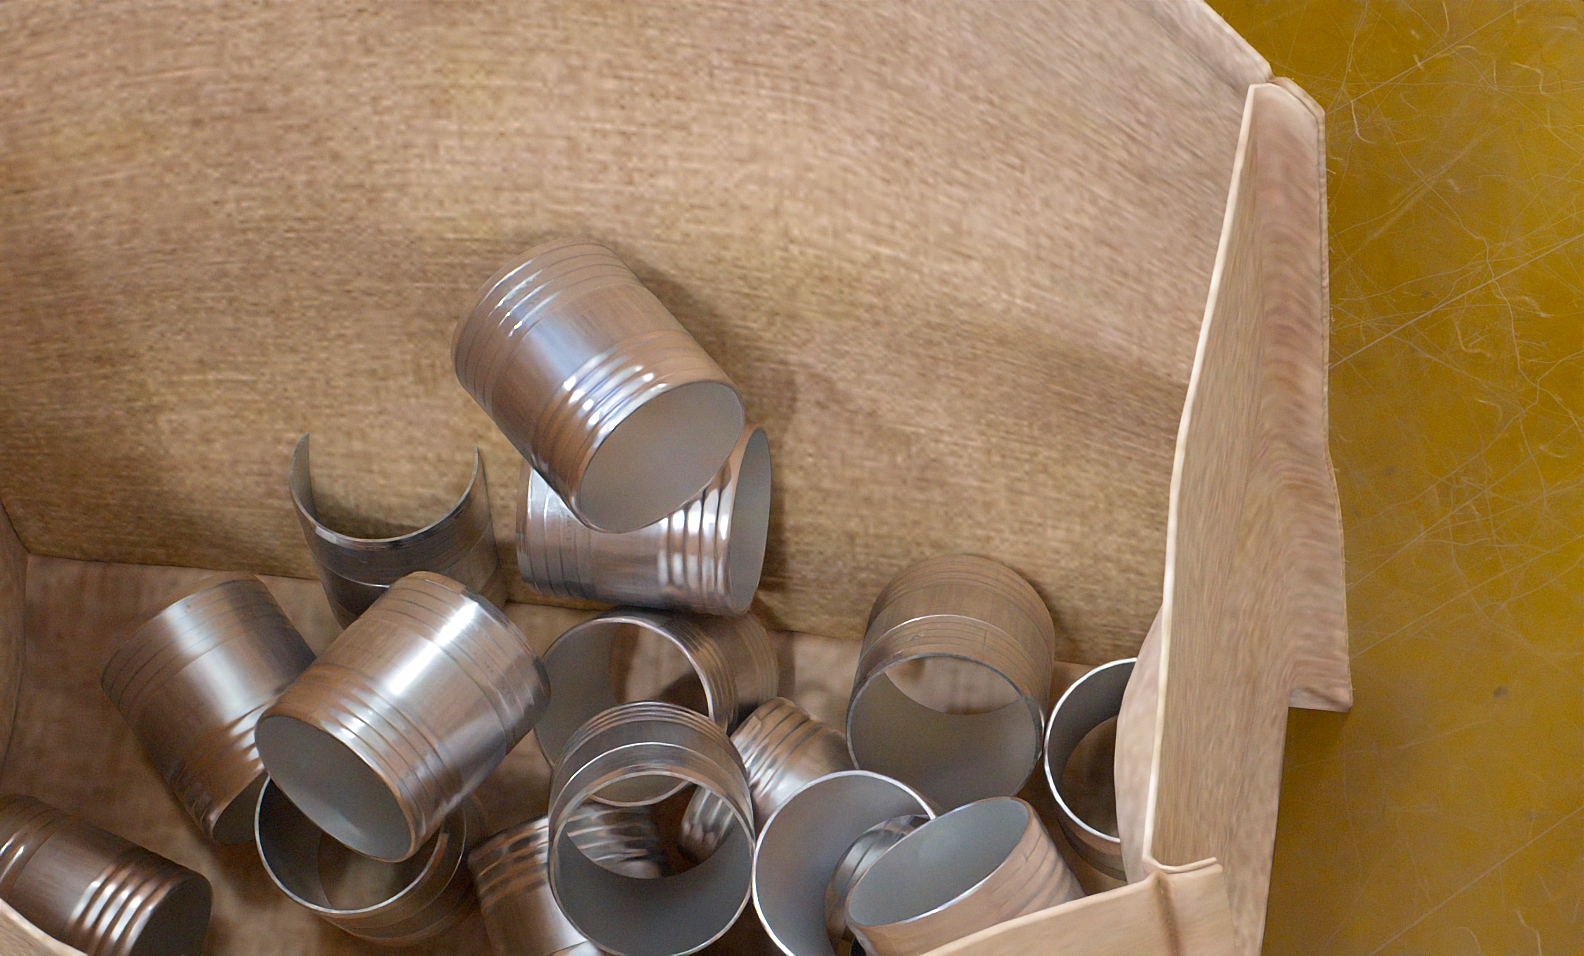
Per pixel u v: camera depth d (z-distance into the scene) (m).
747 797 1.061
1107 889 1.164
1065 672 1.169
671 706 1.081
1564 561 1.200
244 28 1.018
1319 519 1.082
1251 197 0.896
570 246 1.042
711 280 1.078
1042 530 1.127
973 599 1.103
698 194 1.057
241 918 1.161
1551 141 1.250
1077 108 0.973
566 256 1.038
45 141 1.028
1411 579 1.198
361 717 1.033
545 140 1.051
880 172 1.039
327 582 1.145
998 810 1.003
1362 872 1.166
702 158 1.050
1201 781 1.056
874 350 1.087
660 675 1.175
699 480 1.066
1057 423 1.092
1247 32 1.264
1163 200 0.978
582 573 1.082
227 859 1.167
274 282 1.087
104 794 1.175
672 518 1.071
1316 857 1.168
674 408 1.072
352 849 1.075
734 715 1.110
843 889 1.097
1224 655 1.061
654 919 1.070
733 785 1.048
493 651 1.059
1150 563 1.127
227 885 1.165
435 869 1.096
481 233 1.072
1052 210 1.014
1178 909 0.846
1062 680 1.169
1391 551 1.202
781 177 1.051
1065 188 1.005
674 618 1.102
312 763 1.079
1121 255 1.010
